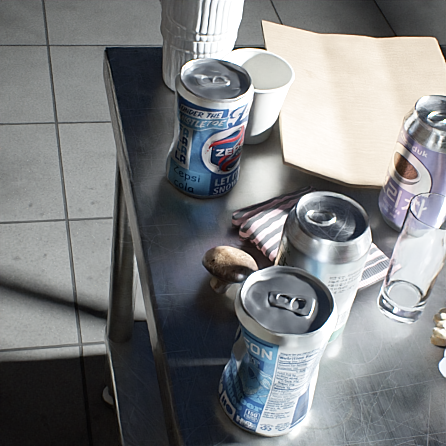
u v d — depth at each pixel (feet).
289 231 2.149
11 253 5.260
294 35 3.465
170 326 2.354
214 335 2.351
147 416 3.932
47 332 4.867
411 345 2.414
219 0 2.843
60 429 4.434
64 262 5.262
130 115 3.003
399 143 2.591
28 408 4.499
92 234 5.463
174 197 2.729
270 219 2.604
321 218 2.152
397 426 2.213
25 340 4.808
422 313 2.507
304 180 2.870
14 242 5.328
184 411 2.164
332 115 3.119
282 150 2.843
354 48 3.465
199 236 2.618
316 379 2.139
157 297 2.422
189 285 2.470
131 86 3.126
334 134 3.035
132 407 3.957
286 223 2.174
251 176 2.850
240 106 2.529
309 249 2.108
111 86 3.123
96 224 5.531
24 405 4.509
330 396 2.254
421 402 2.277
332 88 3.250
